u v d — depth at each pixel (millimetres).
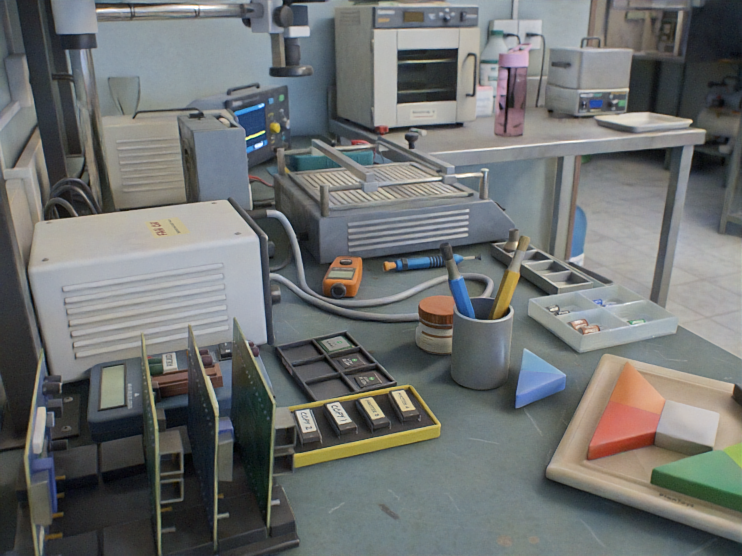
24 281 507
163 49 1656
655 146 1625
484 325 571
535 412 562
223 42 1704
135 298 590
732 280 2863
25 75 1105
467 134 1612
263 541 417
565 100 1860
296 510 452
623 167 4965
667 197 1766
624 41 5321
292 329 713
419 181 889
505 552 415
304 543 424
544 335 696
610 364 581
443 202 918
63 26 906
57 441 467
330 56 1821
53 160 1050
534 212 2273
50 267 552
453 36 1601
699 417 492
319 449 497
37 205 919
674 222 1770
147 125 1089
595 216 3773
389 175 1057
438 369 631
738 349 2274
